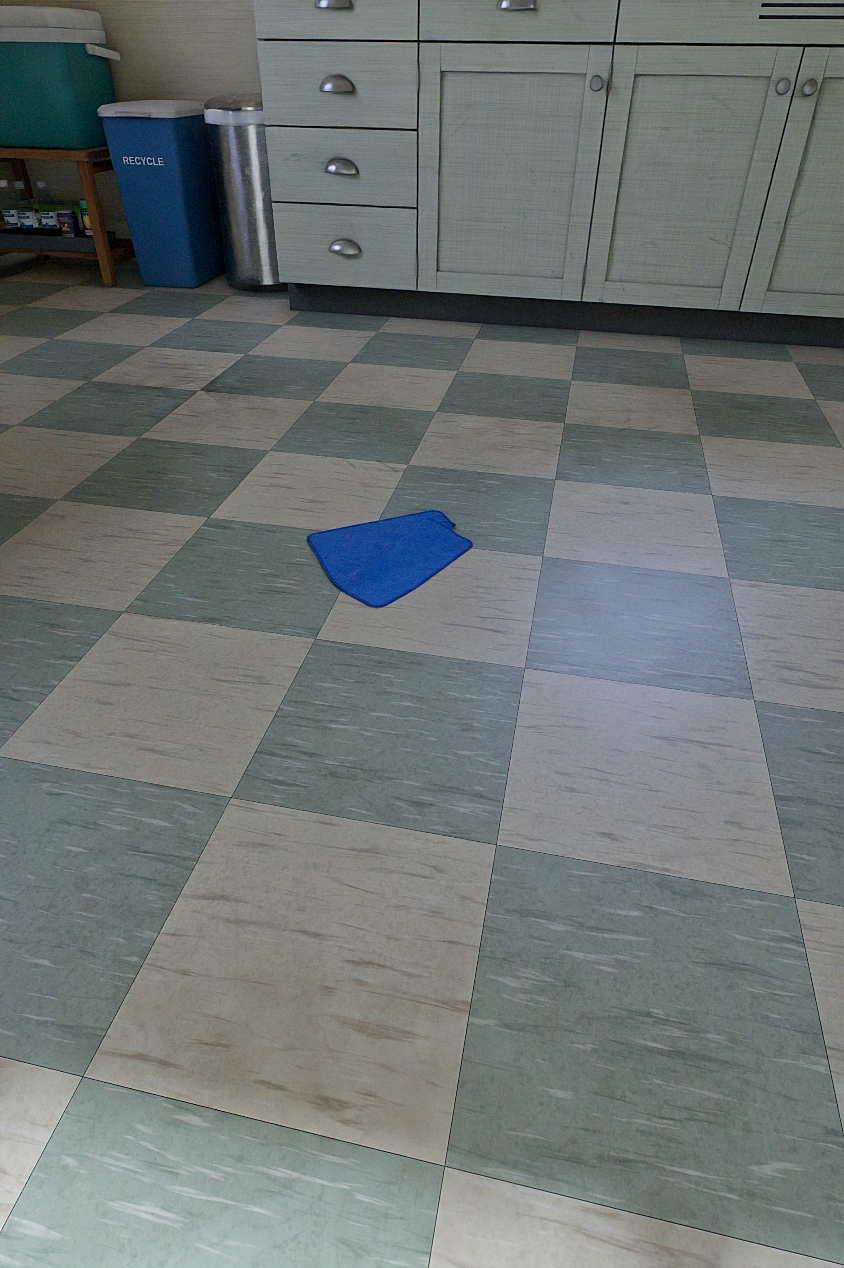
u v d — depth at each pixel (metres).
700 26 1.845
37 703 0.990
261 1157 0.585
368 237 2.280
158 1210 0.557
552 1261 0.536
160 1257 0.535
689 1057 0.647
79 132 2.522
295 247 2.340
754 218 2.053
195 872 0.788
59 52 2.387
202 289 2.748
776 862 0.806
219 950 0.720
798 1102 0.620
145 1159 0.583
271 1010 0.675
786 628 1.140
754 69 1.872
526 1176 0.577
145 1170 0.577
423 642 1.103
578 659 1.076
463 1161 0.584
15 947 0.720
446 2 1.918
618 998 0.687
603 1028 0.666
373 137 2.124
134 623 1.131
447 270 2.297
